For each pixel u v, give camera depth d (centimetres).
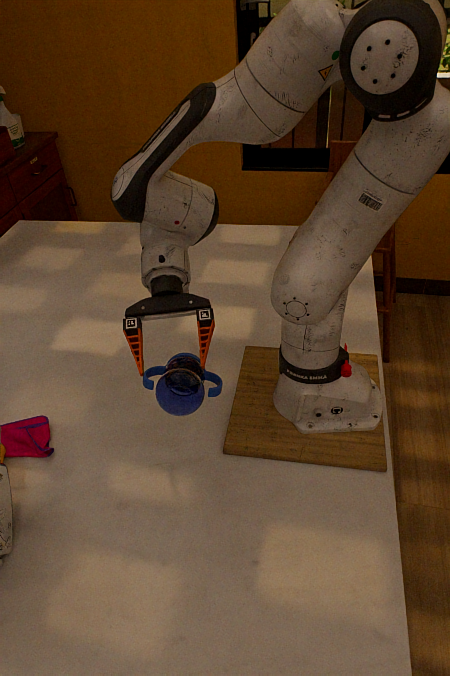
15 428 98.6
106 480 89.9
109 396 106.6
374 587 71.9
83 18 208.9
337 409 92.7
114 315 129.6
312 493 84.6
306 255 68.4
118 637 69.3
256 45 58.7
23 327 128.6
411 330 238.8
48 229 172.7
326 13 53.5
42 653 68.4
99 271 147.7
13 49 224.5
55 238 166.9
